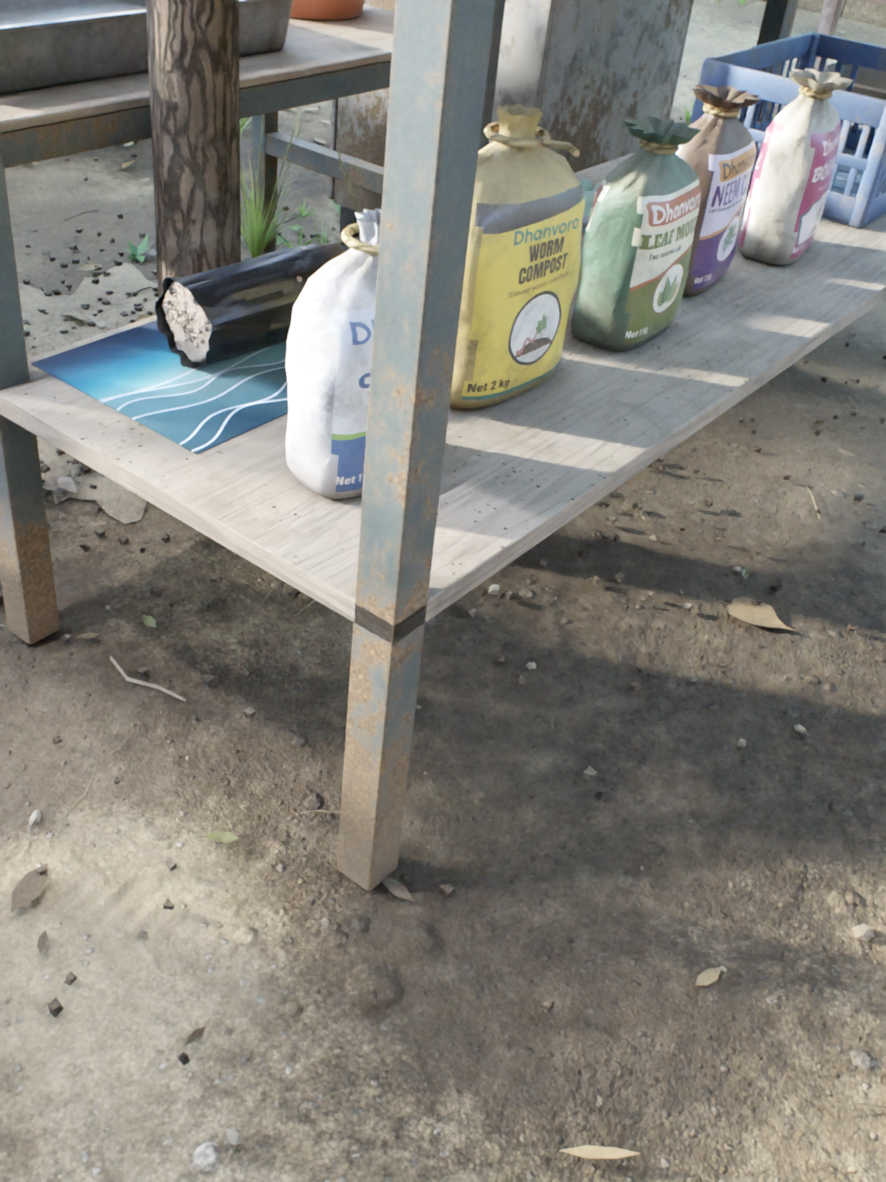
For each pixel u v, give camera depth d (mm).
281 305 1137
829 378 1988
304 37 1612
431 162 652
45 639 1264
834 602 1443
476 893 1034
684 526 1561
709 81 1720
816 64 3313
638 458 1075
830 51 1960
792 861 1091
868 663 1352
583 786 1151
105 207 2359
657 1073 907
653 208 1164
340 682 1248
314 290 882
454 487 1001
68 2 1636
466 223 696
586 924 1016
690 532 1551
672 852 1090
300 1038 906
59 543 1409
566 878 1055
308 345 901
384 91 2109
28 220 2261
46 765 1114
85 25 1285
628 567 1468
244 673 1247
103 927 973
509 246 1025
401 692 897
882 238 1648
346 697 1230
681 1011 953
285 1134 844
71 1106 847
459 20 612
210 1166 820
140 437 1025
